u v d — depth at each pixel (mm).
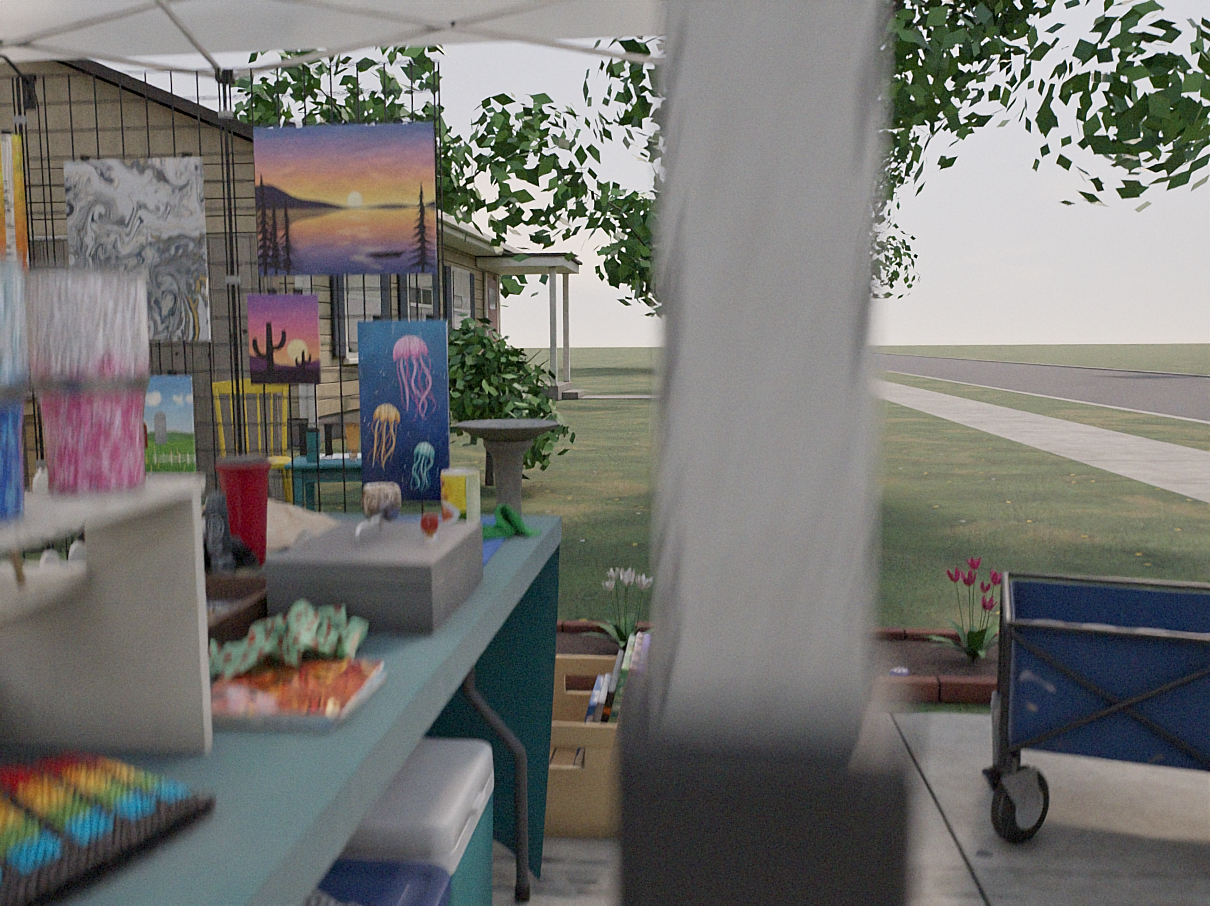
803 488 140
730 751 139
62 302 761
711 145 136
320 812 781
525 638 2107
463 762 1859
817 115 134
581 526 6123
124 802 732
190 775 849
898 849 138
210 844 732
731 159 136
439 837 1618
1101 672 2083
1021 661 2136
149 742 900
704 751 139
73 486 784
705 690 144
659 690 147
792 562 141
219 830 753
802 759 138
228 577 1387
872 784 137
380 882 1526
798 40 134
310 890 761
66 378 768
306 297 2869
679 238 138
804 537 140
